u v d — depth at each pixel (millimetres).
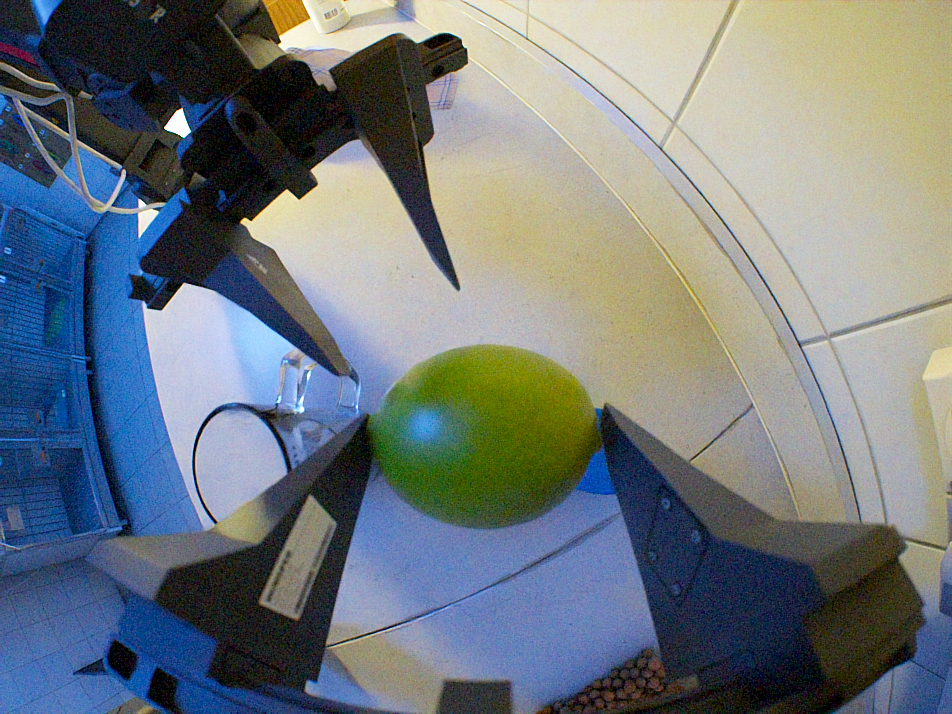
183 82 65
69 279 1351
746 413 254
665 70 164
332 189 323
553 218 295
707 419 257
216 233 86
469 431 75
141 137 187
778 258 178
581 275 285
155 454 1271
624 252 285
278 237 320
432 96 332
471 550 259
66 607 747
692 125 180
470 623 249
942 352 71
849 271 124
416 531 265
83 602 880
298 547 64
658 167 220
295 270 311
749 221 186
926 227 63
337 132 103
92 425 1238
